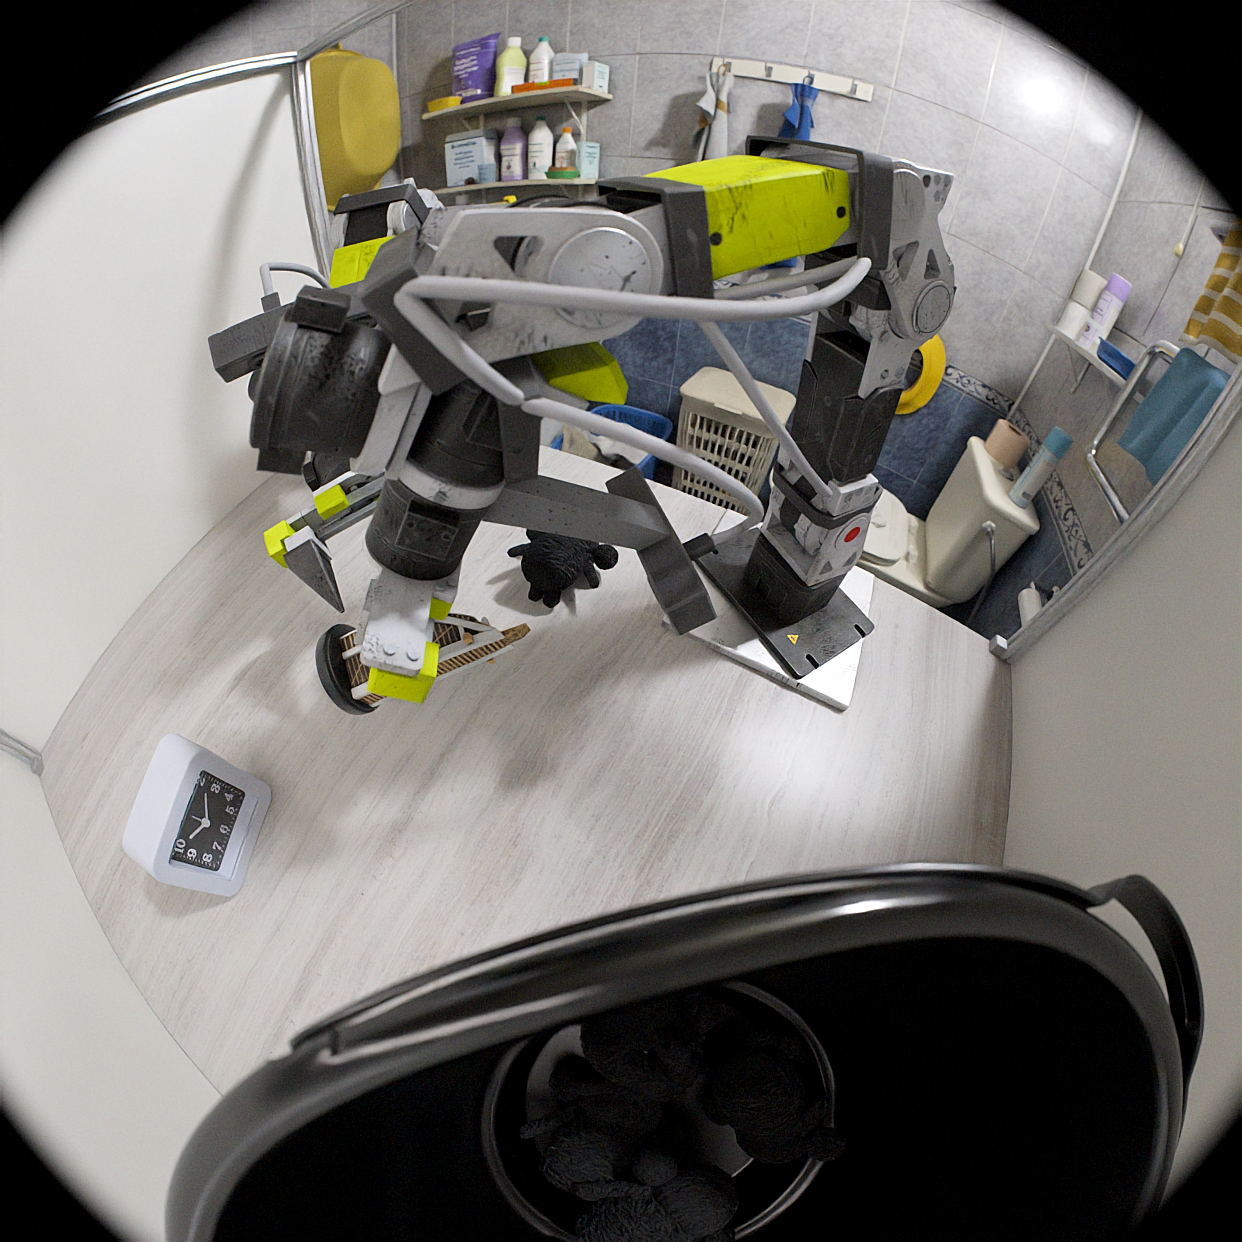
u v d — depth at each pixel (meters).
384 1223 0.074
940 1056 0.129
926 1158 0.111
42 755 0.289
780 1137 0.168
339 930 0.284
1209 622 0.158
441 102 0.642
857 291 0.166
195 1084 0.164
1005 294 0.728
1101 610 0.308
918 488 1.407
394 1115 0.092
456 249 0.089
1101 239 0.387
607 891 0.324
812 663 0.426
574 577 0.428
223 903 0.274
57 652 0.303
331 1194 0.058
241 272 0.322
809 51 0.374
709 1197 0.137
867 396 0.225
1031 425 0.862
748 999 0.243
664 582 0.247
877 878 0.082
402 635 0.190
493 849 0.333
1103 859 0.211
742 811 0.362
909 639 0.470
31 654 0.260
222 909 0.271
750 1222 0.145
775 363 1.319
